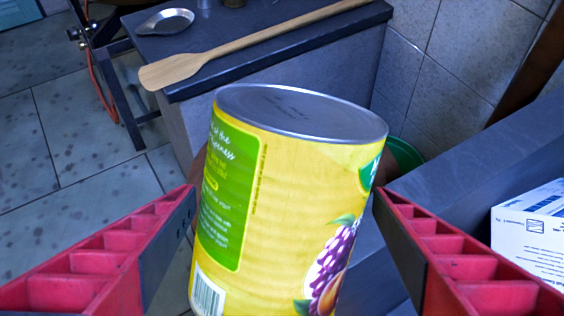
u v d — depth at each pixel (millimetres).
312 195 154
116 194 1299
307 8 941
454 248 131
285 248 162
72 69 1687
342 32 906
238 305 174
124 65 1696
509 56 734
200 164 695
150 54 843
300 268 167
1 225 1232
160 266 133
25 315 86
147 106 1544
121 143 1431
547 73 590
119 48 1117
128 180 1332
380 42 1019
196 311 192
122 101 1237
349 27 907
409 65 979
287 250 162
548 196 424
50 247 1185
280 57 859
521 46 705
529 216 372
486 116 838
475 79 823
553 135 351
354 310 384
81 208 1267
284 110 173
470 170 329
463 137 920
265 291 169
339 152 150
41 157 1396
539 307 101
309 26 896
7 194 1302
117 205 1273
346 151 151
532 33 677
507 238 391
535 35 676
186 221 168
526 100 627
